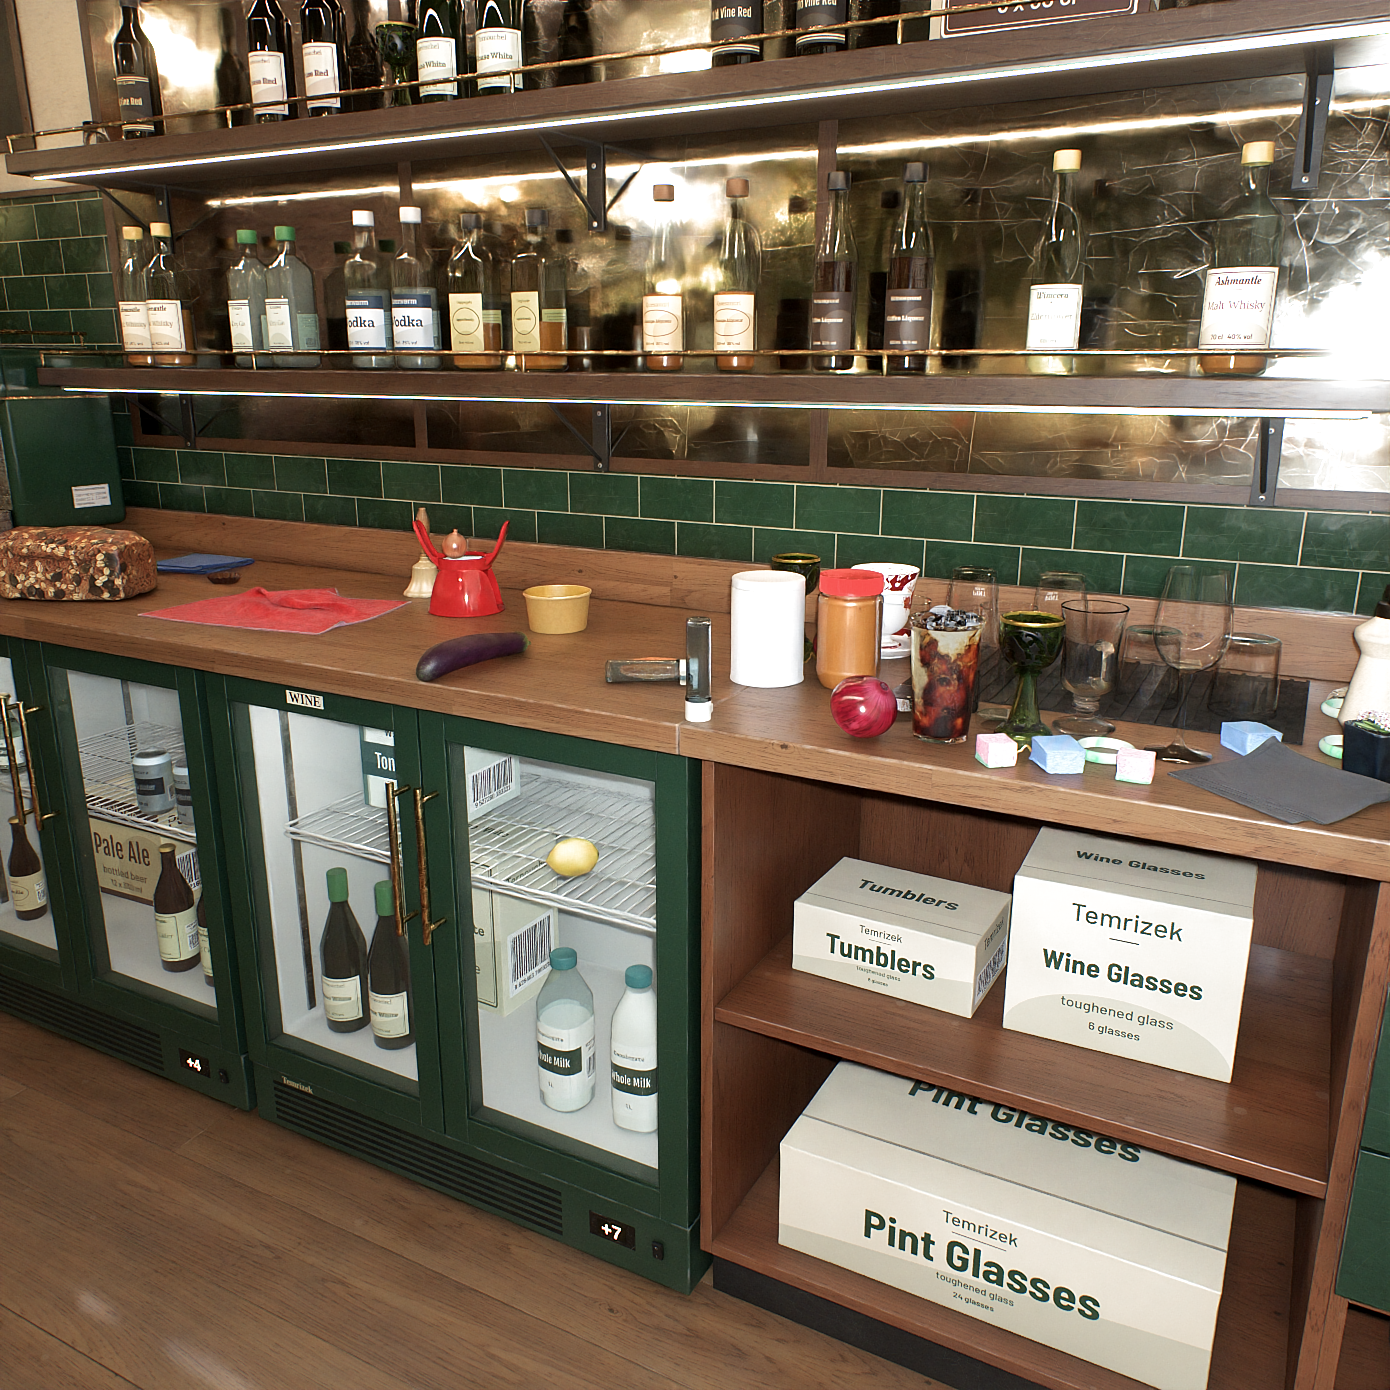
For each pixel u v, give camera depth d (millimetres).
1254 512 1604
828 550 1915
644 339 1817
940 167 1689
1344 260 1486
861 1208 1565
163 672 1899
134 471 2678
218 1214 1871
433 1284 1730
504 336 2113
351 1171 1969
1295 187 1487
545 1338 1635
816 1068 1955
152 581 2170
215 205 2366
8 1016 2434
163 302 2267
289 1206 1889
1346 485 1544
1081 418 1680
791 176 1795
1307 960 1680
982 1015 1535
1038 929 1450
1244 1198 1742
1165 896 1391
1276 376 1552
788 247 1824
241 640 1806
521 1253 1790
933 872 1949
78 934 2203
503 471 2187
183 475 2604
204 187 2368
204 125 2329
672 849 1499
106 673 1971
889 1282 1573
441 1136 1855
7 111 2583
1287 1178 1243
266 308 2148
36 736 2112
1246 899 1384
